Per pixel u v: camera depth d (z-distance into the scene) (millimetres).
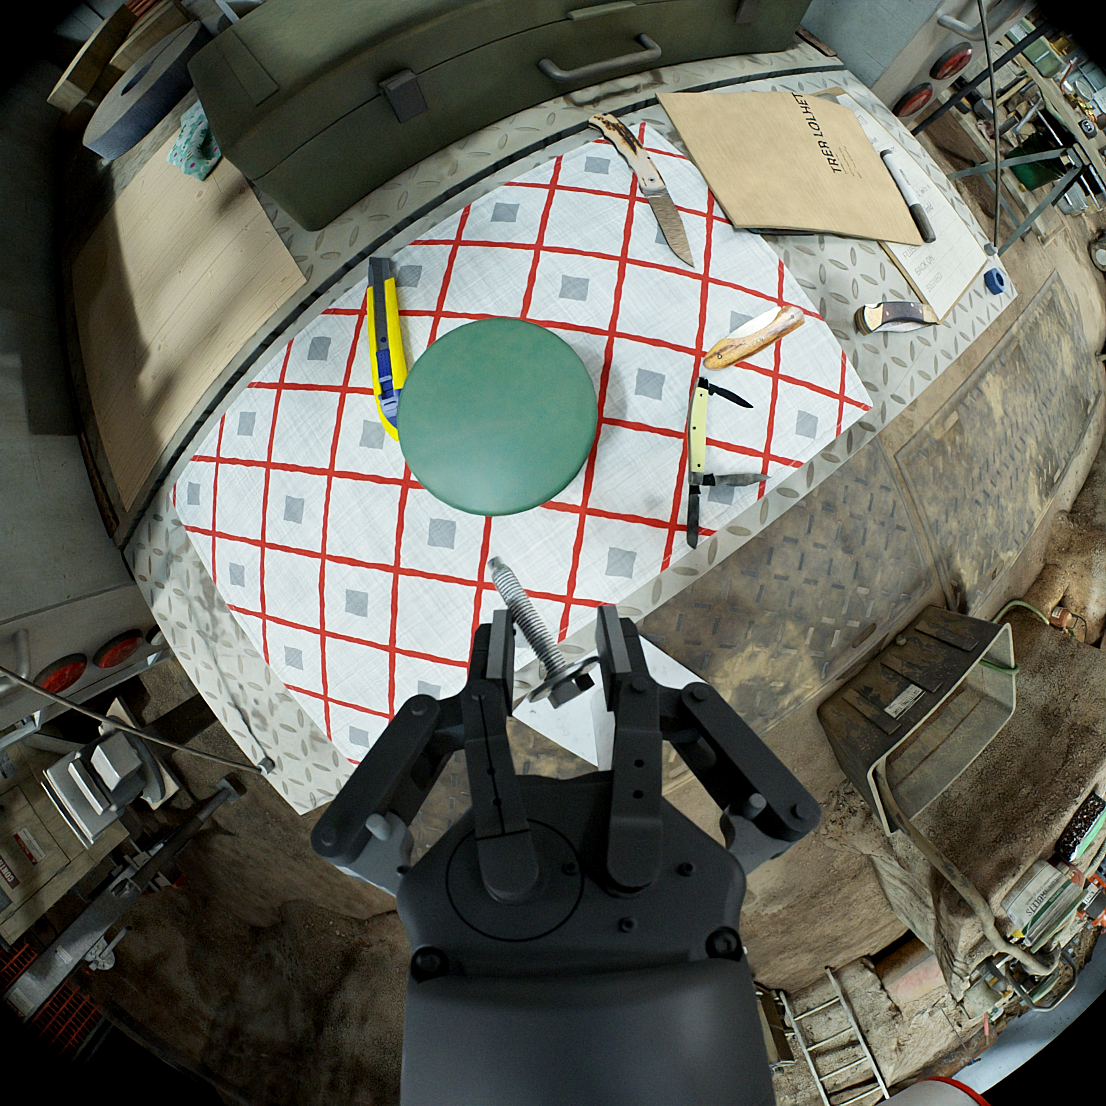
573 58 220
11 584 176
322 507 335
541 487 211
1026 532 1155
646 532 334
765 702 1260
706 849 78
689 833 82
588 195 292
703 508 331
